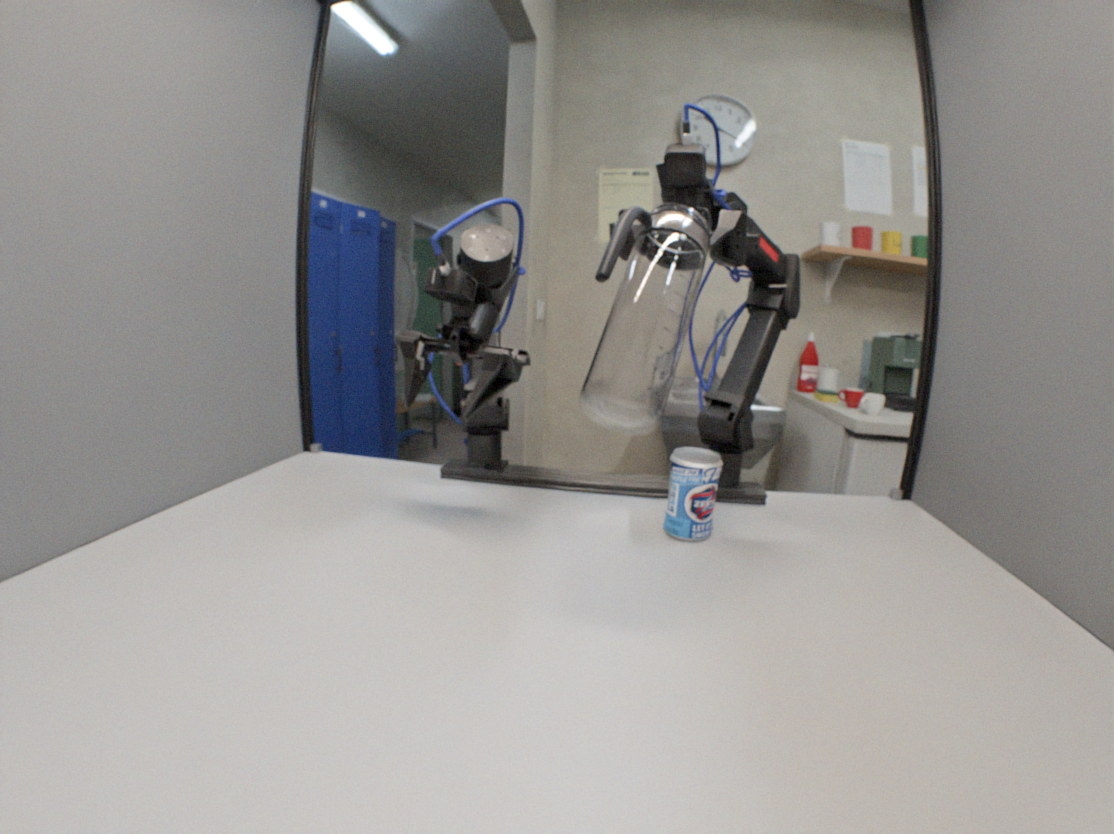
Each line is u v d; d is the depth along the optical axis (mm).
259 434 767
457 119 2824
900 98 1290
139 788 169
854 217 1447
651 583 472
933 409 634
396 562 496
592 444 1844
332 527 570
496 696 306
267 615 369
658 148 1563
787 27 1333
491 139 3213
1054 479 361
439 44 1874
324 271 2120
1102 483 291
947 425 592
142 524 500
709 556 530
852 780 207
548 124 1556
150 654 281
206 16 466
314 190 1964
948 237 572
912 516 617
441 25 1708
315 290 2072
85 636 275
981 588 393
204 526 525
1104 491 288
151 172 467
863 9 1232
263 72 619
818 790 206
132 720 214
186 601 363
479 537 573
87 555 397
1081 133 283
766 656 343
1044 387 385
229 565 443
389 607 410
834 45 1305
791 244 1528
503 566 503
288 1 615
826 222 1347
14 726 170
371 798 208
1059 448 357
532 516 645
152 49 404
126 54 371
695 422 1390
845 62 1312
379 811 200
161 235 508
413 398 517
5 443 318
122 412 480
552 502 700
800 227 1507
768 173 1492
